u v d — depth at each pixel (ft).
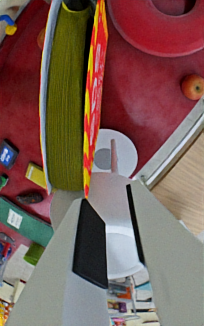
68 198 0.741
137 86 1.622
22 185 1.633
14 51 1.376
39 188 1.670
